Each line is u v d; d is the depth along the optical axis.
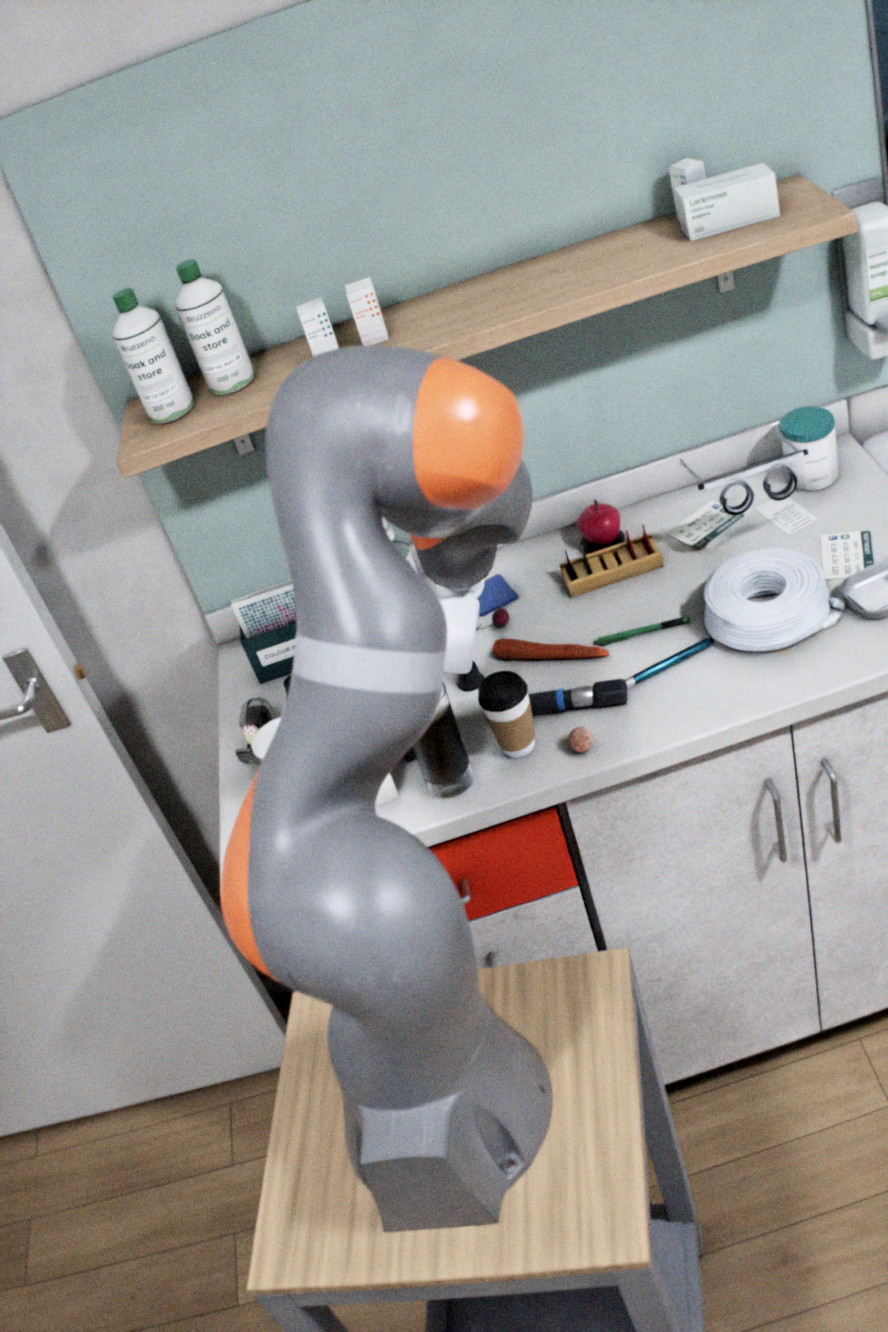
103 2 1.434
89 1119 2.416
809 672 1.566
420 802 1.591
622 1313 1.603
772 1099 2.046
